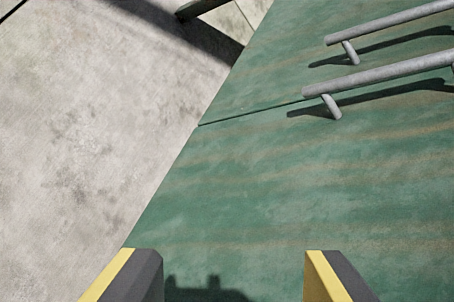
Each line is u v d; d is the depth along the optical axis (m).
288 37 0.704
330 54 0.587
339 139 0.452
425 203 0.334
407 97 0.434
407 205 0.343
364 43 0.556
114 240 1.122
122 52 1.228
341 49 0.580
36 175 1.008
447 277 0.281
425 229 0.318
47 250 0.997
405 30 0.521
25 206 0.979
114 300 0.072
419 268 0.298
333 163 0.432
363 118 0.453
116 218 1.136
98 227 1.097
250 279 0.388
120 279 0.082
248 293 0.377
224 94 0.691
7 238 0.940
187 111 1.363
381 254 0.326
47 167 1.029
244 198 0.476
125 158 1.183
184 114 1.353
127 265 0.090
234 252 0.425
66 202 1.048
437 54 0.380
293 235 0.395
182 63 1.380
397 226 0.335
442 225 0.311
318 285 0.083
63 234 1.030
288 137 0.509
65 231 1.035
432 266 0.293
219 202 0.497
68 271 1.024
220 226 0.466
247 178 0.499
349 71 0.531
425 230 0.317
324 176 0.427
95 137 1.130
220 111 0.657
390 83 0.467
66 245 1.031
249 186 0.486
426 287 0.285
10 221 0.950
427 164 0.360
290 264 0.373
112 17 1.222
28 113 1.016
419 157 0.370
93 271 1.068
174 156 1.301
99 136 1.138
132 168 1.193
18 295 0.935
